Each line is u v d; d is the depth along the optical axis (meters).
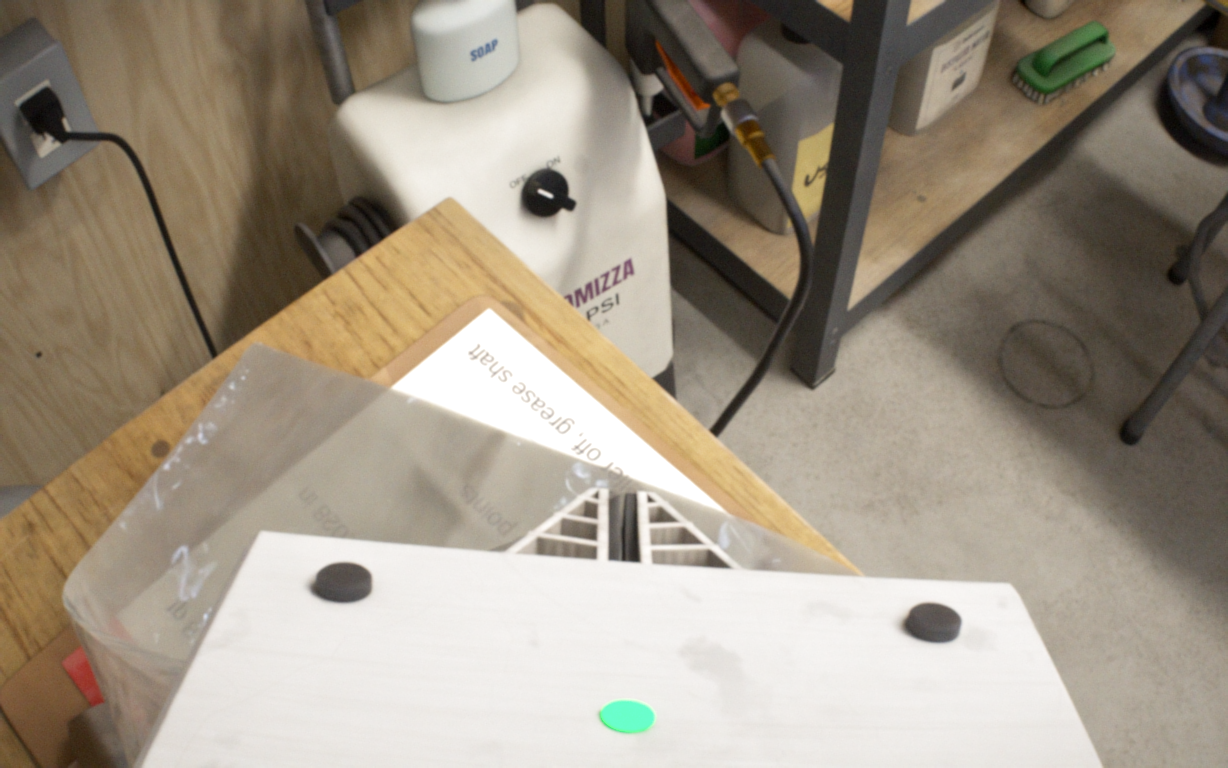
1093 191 1.676
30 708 0.399
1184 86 1.747
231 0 1.047
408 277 0.495
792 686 0.122
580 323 0.481
